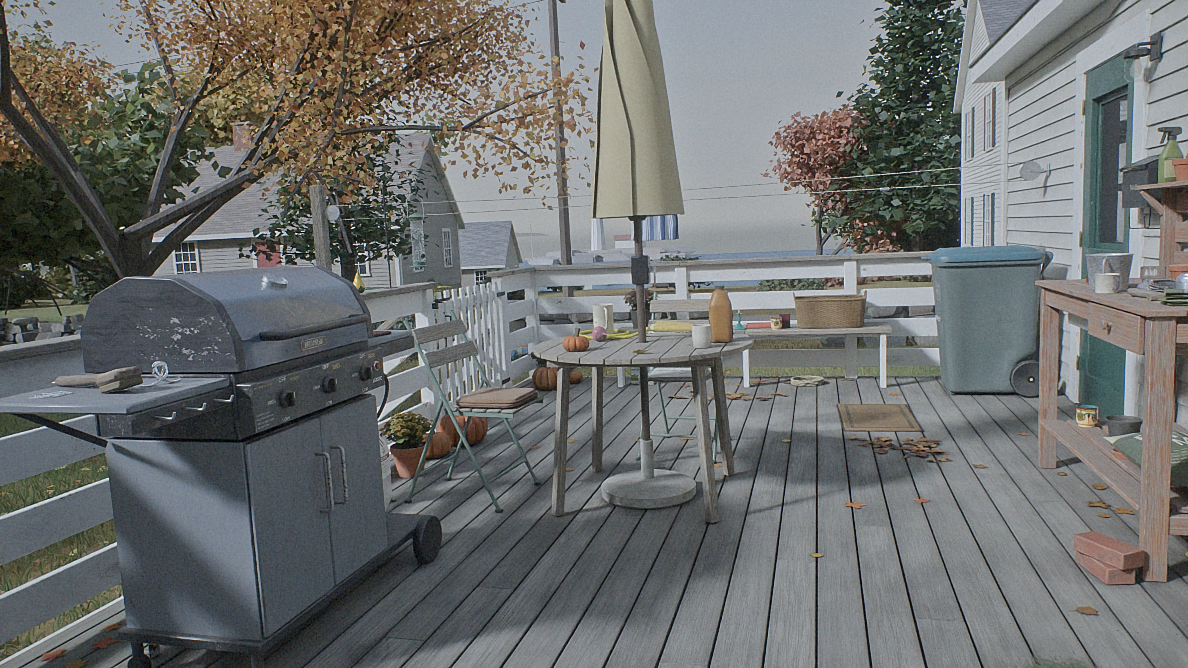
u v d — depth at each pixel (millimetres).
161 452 2302
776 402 5750
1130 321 2782
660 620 2624
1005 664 2270
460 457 4704
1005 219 7205
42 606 2616
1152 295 2847
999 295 5496
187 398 2059
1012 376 5521
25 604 2561
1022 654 2317
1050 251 5877
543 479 4203
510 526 3543
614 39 3557
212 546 2298
